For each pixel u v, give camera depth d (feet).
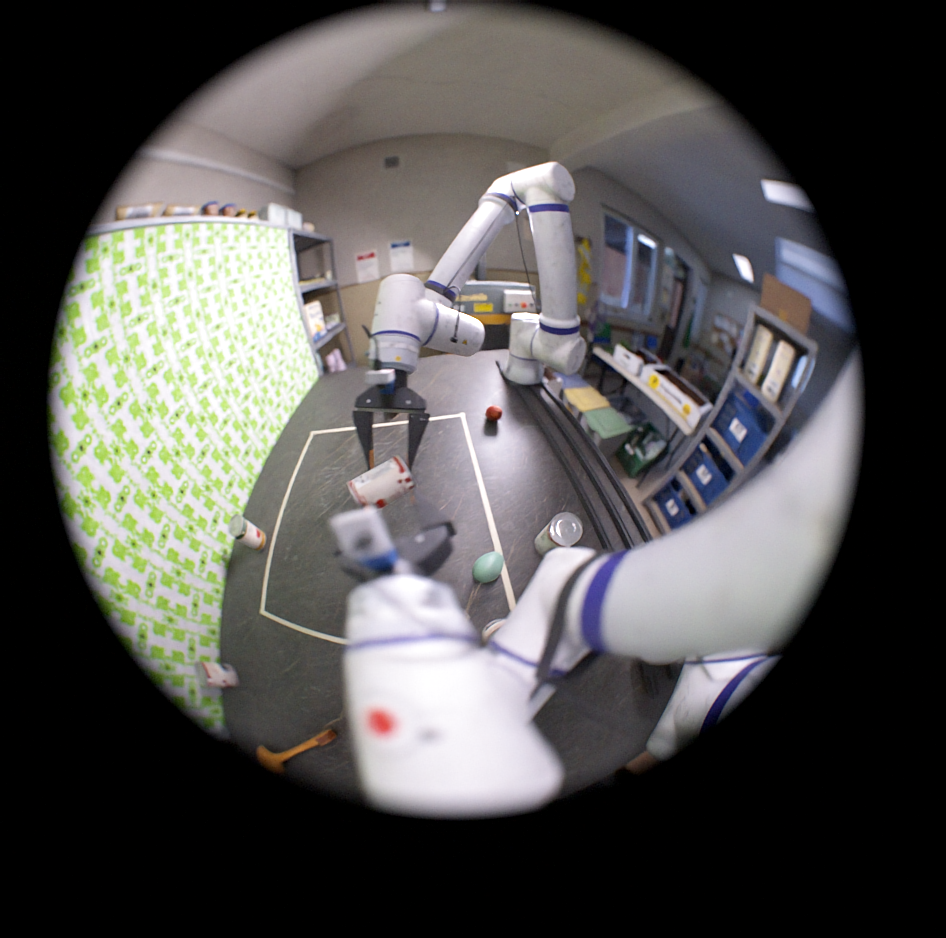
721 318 4.595
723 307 4.050
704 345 7.131
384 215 3.969
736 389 1.414
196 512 0.566
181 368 0.601
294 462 1.933
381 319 1.086
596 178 2.836
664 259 4.511
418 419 1.177
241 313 1.424
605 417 4.313
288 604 0.682
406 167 2.961
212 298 0.853
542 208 1.124
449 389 3.031
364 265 4.861
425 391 3.019
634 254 4.931
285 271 2.186
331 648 0.502
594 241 4.693
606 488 1.531
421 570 0.499
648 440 4.685
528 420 2.407
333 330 4.879
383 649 0.170
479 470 1.883
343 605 0.837
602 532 1.152
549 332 2.059
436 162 2.958
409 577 0.436
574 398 5.036
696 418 2.062
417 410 1.212
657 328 7.005
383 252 4.731
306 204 2.934
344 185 2.928
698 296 5.596
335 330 4.988
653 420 5.820
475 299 4.279
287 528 1.264
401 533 1.395
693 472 2.052
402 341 1.100
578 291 5.804
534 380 2.868
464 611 0.893
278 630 0.435
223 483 1.069
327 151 1.674
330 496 1.627
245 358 1.630
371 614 0.257
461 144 2.499
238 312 1.362
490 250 5.079
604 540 1.094
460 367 3.592
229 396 1.357
